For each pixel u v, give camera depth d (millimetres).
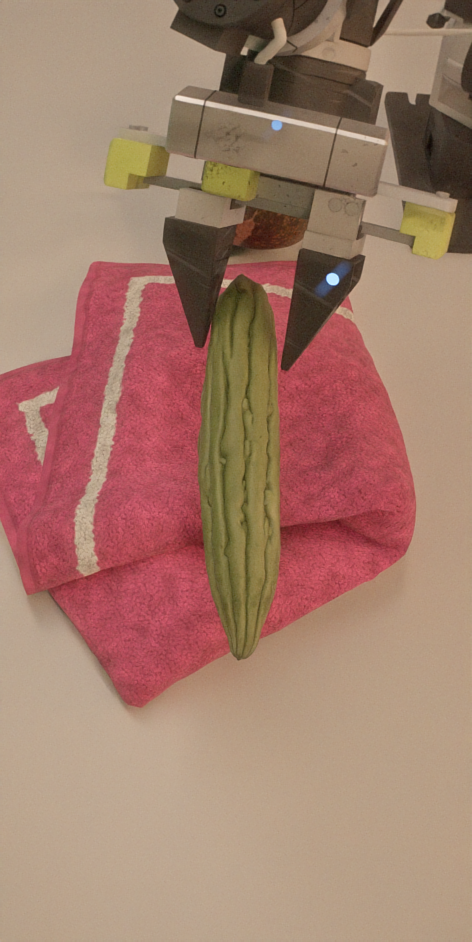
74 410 629
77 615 584
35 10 912
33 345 703
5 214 767
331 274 466
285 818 547
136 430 605
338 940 512
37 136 815
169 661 557
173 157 808
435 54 904
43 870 524
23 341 705
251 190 467
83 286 710
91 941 506
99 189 785
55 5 917
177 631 559
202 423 472
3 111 831
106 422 614
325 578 572
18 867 524
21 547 577
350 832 544
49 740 563
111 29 898
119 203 778
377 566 581
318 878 530
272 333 502
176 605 565
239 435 457
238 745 568
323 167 415
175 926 513
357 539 591
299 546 583
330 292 471
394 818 549
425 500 656
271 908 520
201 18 388
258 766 562
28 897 516
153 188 788
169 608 565
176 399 616
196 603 562
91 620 579
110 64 869
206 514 452
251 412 465
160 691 565
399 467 579
